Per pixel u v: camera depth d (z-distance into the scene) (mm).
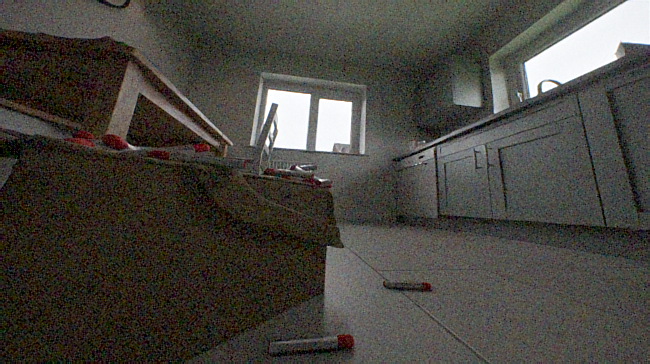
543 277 472
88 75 544
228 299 220
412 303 320
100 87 524
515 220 1024
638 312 318
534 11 1501
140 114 927
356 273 451
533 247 872
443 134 2317
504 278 455
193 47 2062
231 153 1941
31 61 529
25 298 125
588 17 1347
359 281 404
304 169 370
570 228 819
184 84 1971
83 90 734
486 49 1875
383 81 2390
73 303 139
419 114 2265
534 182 910
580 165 762
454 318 280
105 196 155
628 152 659
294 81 2312
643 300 364
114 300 154
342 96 2471
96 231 150
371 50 2183
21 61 525
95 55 549
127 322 159
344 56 2286
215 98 2024
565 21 1449
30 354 125
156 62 1578
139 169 171
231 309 222
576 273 514
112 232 156
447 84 1866
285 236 288
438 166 1529
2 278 120
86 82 682
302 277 309
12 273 122
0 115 402
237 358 194
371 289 368
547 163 870
